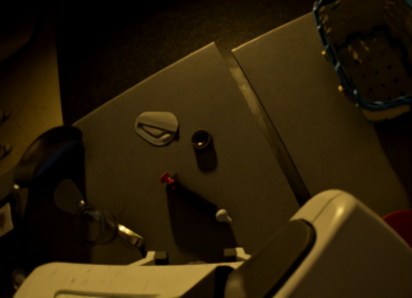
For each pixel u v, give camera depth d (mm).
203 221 442
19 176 567
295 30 525
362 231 61
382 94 432
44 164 584
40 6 2604
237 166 454
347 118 443
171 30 1825
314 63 491
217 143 477
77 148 534
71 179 548
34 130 1948
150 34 1873
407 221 277
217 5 1781
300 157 448
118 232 451
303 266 59
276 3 1648
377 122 401
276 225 407
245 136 466
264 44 535
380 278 60
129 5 2064
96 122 573
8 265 536
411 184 377
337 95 460
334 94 462
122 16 2041
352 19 424
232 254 218
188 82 534
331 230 61
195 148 485
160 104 537
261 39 541
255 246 406
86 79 1927
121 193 502
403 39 400
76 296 144
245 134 467
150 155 508
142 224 471
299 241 66
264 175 437
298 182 562
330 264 58
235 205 435
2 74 2404
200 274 169
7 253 547
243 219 425
